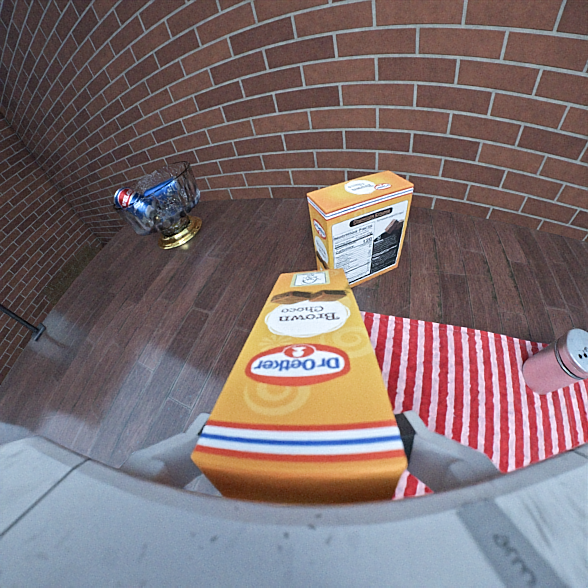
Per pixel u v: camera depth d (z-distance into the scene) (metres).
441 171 0.605
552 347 0.192
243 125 0.723
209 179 0.993
